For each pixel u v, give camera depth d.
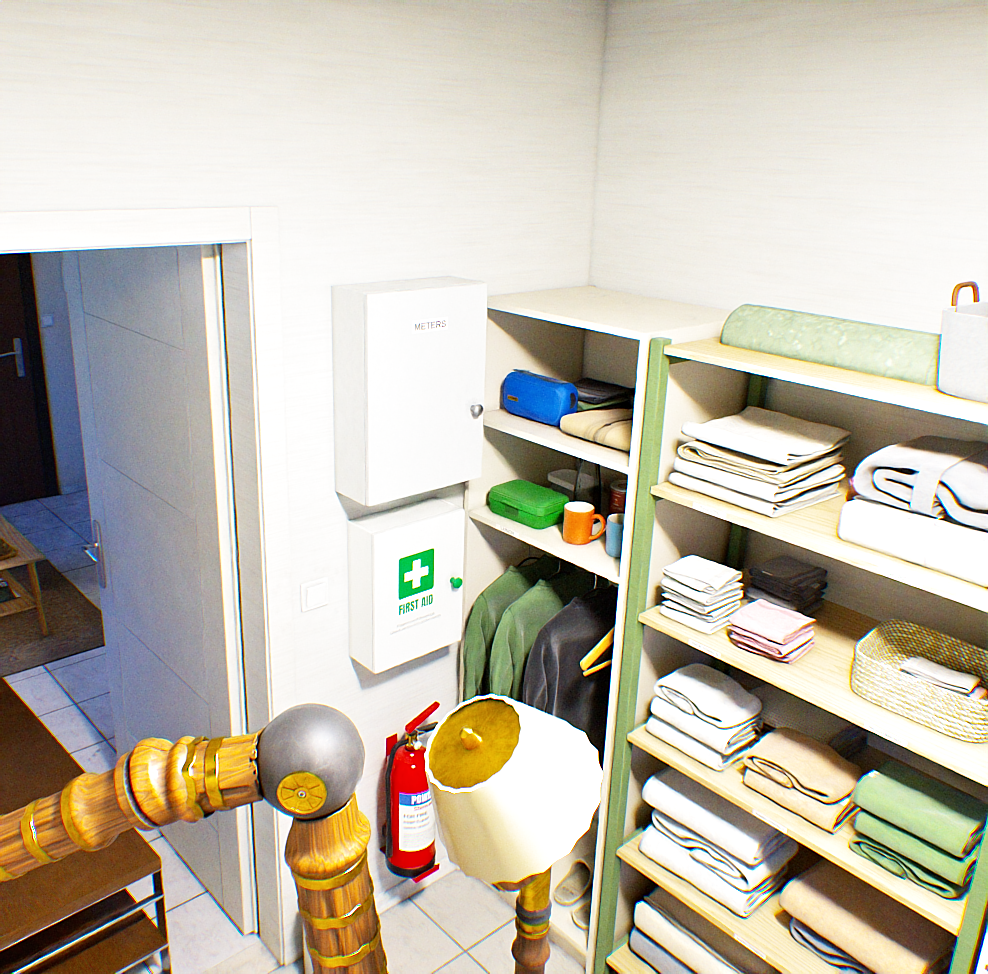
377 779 2.825
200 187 1.997
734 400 2.434
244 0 1.954
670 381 2.232
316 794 1.046
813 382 1.852
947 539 1.765
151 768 1.069
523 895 1.163
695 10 2.419
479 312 2.404
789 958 2.216
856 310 2.254
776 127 2.316
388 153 2.280
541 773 1.024
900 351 1.848
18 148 1.750
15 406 5.946
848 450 2.338
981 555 1.721
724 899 2.338
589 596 2.865
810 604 2.330
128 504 2.880
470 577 2.813
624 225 2.719
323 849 1.089
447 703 2.942
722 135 2.430
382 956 1.204
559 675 2.698
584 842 3.146
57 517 5.915
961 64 1.982
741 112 2.378
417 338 2.295
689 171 2.524
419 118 2.312
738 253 2.461
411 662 2.790
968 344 1.681
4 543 4.456
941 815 1.903
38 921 2.334
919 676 2.012
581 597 2.648
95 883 2.447
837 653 2.164
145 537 2.826
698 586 2.209
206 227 2.016
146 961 2.760
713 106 2.433
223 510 2.419
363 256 2.310
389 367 2.262
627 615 2.342
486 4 2.353
